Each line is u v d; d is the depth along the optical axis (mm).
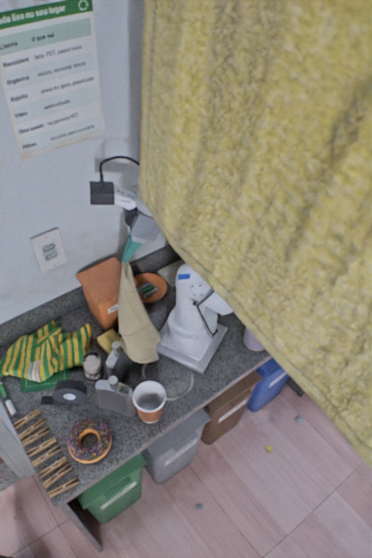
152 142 467
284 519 1659
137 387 973
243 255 430
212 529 1631
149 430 994
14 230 966
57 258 1087
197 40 335
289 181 325
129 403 966
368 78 232
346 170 275
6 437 1460
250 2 275
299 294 367
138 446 967
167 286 1323
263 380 1719
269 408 2003
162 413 1025
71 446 930
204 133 385
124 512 1670
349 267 310
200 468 1802
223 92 343
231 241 437
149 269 1352
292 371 443
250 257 420
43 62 760
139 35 851
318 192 303
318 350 391
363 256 295
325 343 378
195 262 507
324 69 255
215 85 346
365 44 223
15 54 717
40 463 930
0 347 1149
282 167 327
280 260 372
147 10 367
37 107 811
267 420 1961
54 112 840
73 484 895
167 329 1185
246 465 1814
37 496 1699
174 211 483
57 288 1172
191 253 503
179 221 485
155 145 462
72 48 777
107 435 953
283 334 419
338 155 275
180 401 1048
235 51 312
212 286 505
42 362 1079
